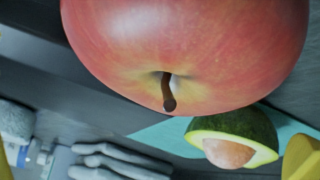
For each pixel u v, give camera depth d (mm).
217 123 256
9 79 202
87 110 220
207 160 588
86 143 766
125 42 89
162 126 441
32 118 574
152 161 697
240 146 266
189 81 100
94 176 655
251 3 82
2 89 227
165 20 83
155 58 91
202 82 97
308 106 270
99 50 95
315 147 75
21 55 170
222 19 83
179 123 407
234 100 102
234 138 257
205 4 81
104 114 218
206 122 261
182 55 89
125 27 87
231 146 266
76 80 178
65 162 924
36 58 171
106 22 88
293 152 81
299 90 248
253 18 84
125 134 252
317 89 238
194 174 717
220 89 98
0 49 168
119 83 108
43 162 897
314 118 289
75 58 172
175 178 762
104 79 109
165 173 705
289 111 290
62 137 795
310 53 198
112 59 96
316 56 199
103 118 227
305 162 76
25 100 237
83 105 212
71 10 95
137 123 218
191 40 86
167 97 94
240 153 266
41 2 167
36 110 579
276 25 86
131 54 92
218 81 95
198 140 290
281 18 87
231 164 271
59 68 174
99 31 91
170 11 82
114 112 209
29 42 166
